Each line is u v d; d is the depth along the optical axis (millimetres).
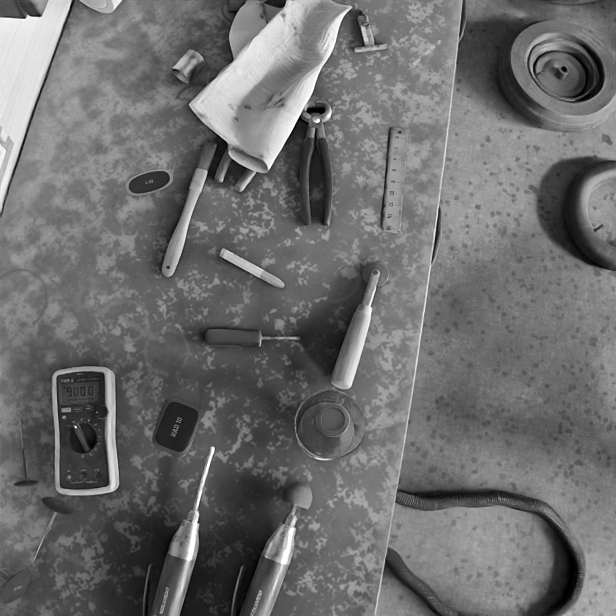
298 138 1037
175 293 983
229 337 946
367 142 1036
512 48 1977
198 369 959
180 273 989
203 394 951
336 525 913
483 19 2116
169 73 1063
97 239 1001
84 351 964
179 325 973
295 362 962
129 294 982
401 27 1083
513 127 2029
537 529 1770
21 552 901
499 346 1880
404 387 954
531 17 2121
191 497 920
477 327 1892
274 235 1002
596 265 1933
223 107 1011
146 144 1035
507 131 2025
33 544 904
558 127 1962
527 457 1813
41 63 1044
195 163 1027
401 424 943
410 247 999
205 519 914
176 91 1055
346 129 1040
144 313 976
